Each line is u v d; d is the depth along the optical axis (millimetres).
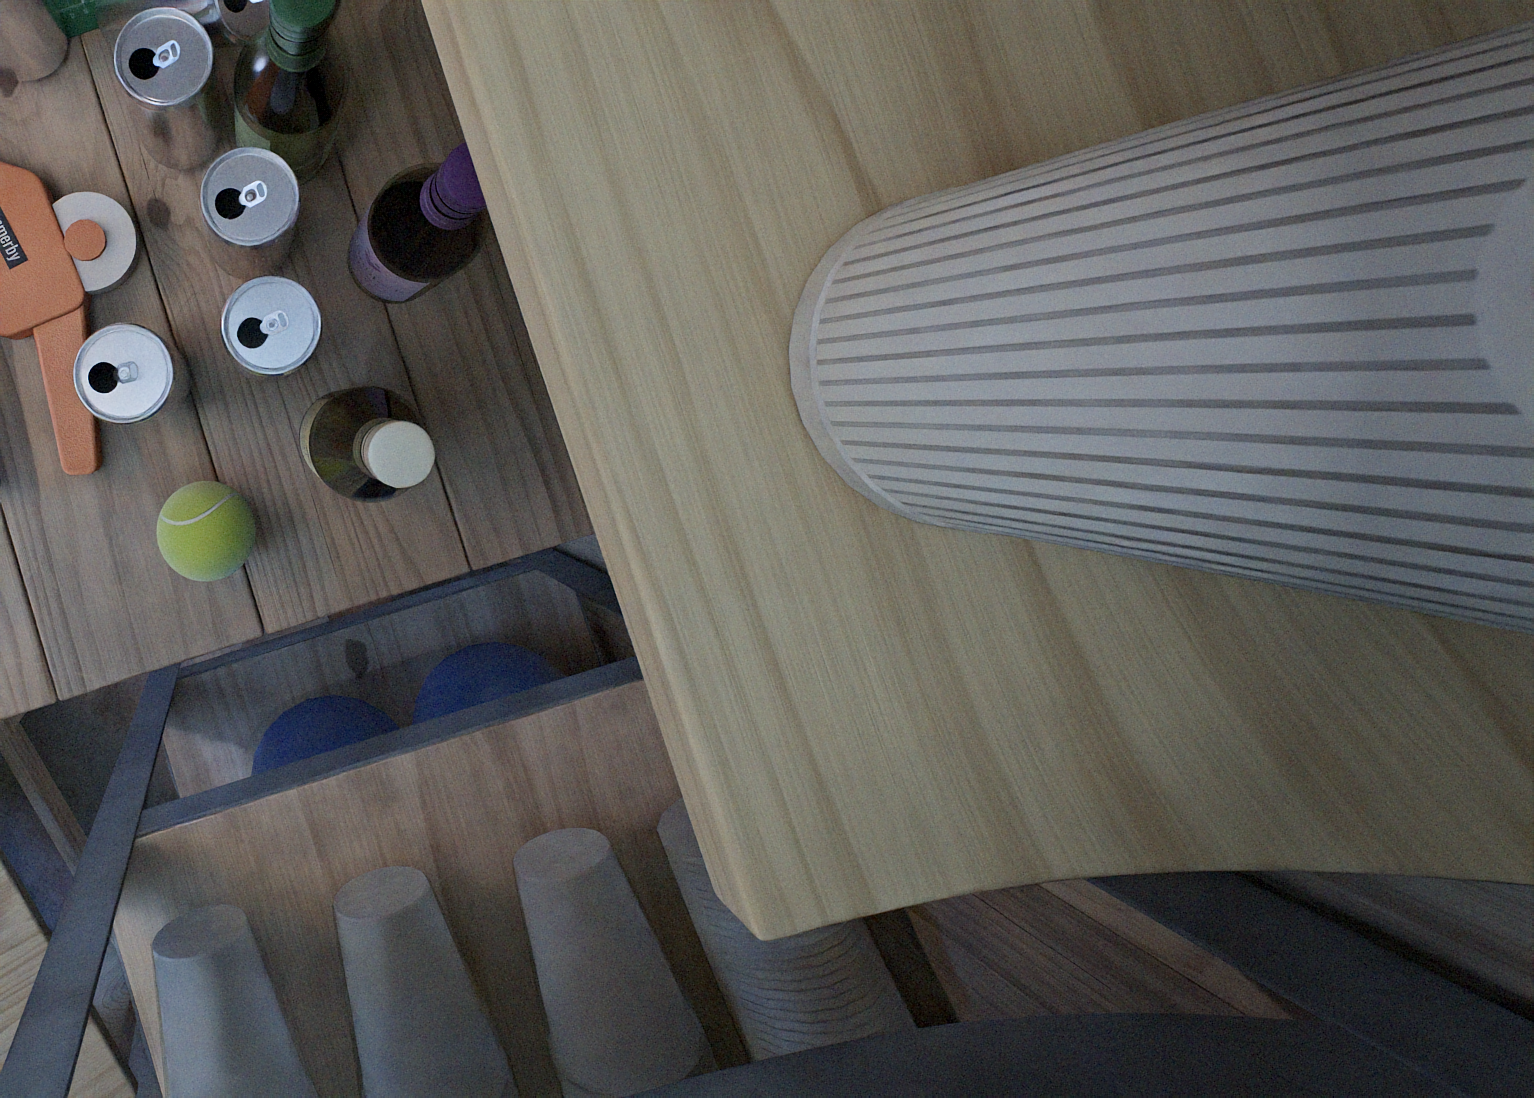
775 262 258
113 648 714
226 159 577
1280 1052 323
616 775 669
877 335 220
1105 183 177
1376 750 252
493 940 664
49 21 665
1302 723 252
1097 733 252
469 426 720
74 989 495
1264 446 149
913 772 252
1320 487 148
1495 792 252
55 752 1559
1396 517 145
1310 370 142
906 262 217
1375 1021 332
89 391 570
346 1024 662
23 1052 456
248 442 721
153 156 710
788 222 259
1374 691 253
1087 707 253
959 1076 315
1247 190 152
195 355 724
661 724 272
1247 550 166
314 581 716
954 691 253
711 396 257
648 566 255
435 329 723
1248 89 259
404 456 455
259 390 722
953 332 196
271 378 599
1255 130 161
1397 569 152
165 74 579
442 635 1049
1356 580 160
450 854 667
